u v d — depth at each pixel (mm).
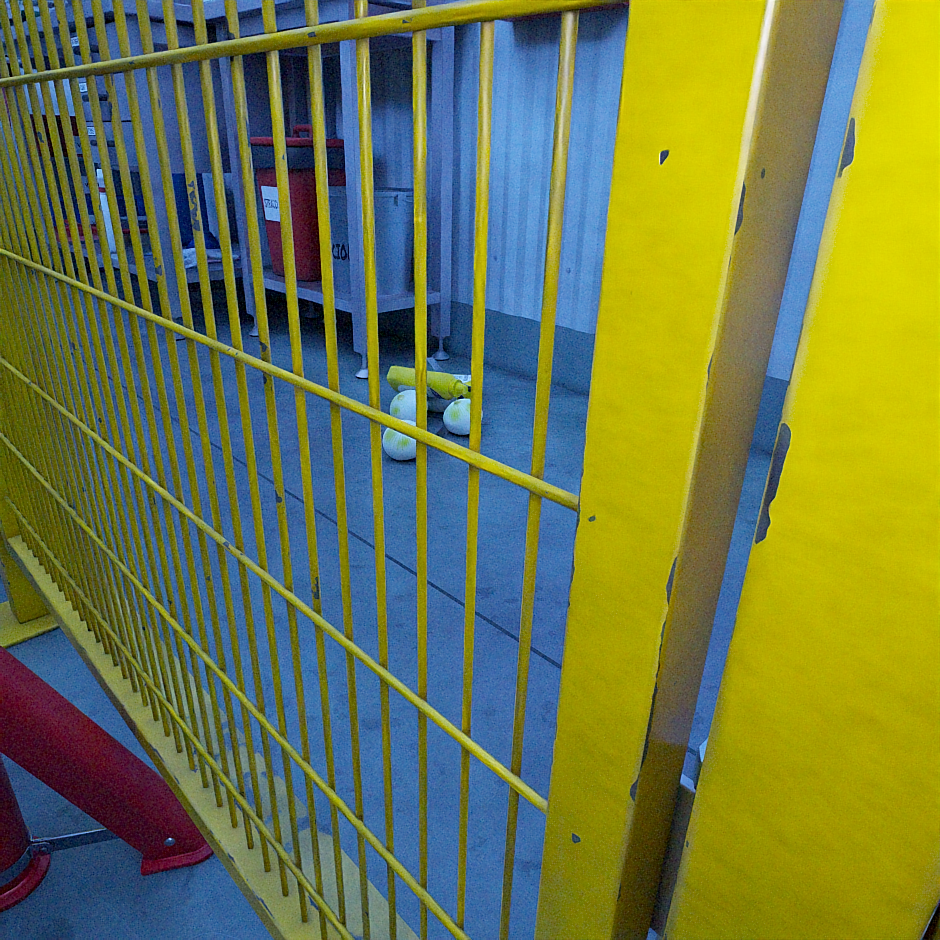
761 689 116
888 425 91
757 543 110
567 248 1697
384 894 578
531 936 550
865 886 113
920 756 100
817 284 93
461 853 250
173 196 276
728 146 103
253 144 1936
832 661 106
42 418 547
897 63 80
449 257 1921
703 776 132
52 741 520
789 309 1354
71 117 2938
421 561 216
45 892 572
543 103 1632
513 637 886
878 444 93
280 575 1000
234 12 209
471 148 1827
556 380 1838
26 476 672
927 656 96
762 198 109
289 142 1830
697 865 139
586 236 1640
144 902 567
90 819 635
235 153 1993
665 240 115
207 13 1823
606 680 153
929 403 87
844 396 94
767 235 114
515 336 1894
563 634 895
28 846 574
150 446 1408
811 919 122
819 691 109
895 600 97
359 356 2047
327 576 1001
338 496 242
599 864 173
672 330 118
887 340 89
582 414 1646
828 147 1229
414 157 168
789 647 111
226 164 2132
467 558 198
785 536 106
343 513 245
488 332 1970
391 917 314
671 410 123
